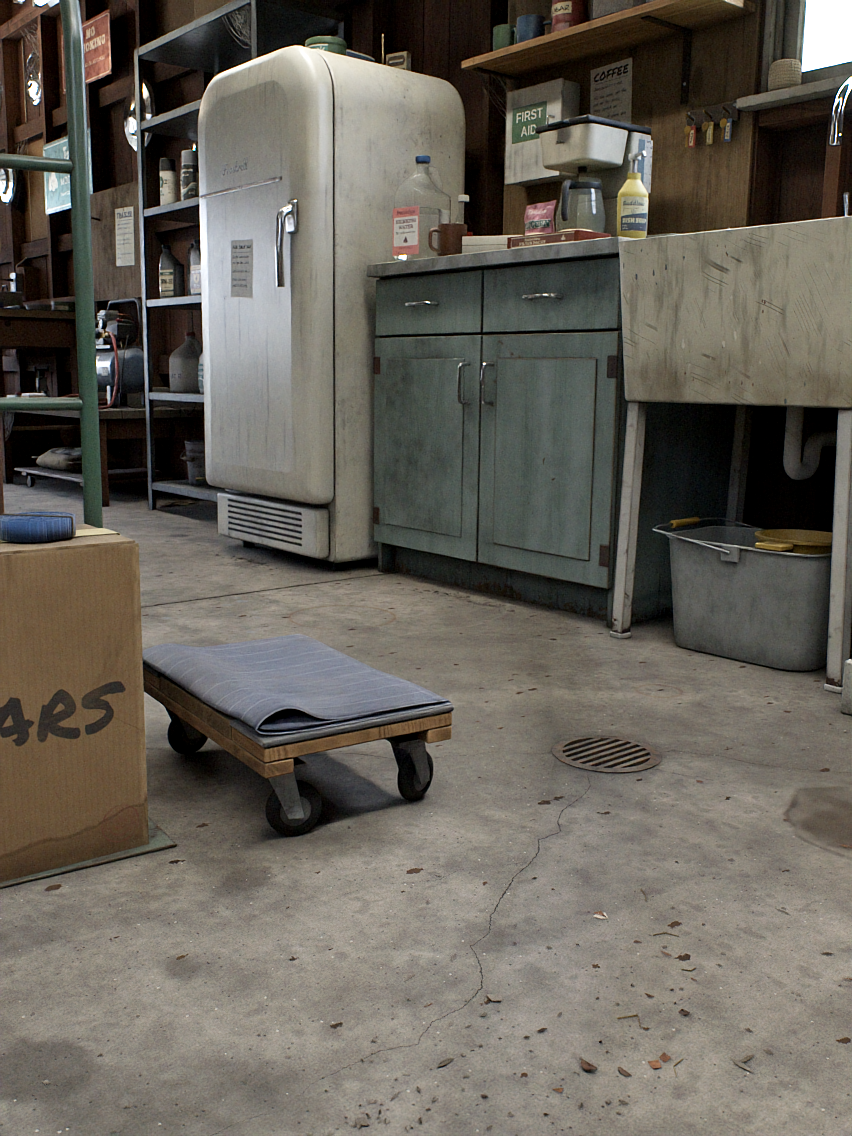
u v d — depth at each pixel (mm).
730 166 2770
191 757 1696
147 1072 935
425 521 3057
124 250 5469
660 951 1141
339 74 3021
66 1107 890
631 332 2345
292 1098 904
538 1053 968
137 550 1307
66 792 1297
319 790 1568
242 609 2749
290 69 3003
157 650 1667
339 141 3035
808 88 2542
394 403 3110
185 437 5057
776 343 2082
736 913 1224
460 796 1552
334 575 3221
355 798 1541
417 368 3015
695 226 2869
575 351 2568
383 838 1410
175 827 1436
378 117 3106
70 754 1293
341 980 1080
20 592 1229
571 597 2753
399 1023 1010
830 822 1476
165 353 5457
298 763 1381
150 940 1151
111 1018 1012
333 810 1498
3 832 1258
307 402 3119
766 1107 900
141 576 3170
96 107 5668
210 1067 943
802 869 1335
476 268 2825
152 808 1497
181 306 4424
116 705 1319
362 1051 967
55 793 1289
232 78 3237
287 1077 931
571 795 1561
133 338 4979
